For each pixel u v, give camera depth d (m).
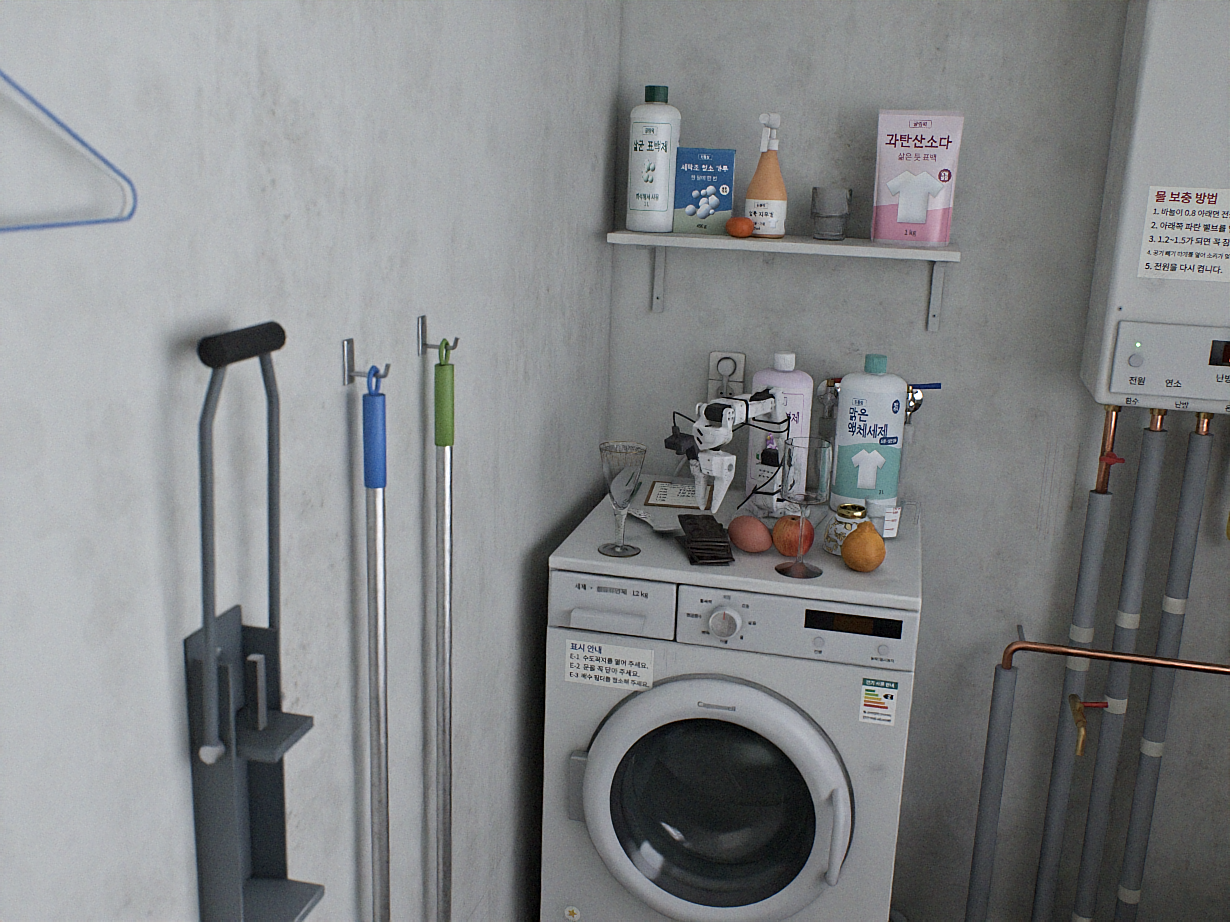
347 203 1.309
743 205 2.413
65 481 0.902
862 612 1.890
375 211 1.378
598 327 2.433
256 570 1.191
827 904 2.026
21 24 0.816
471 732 1.886
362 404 1.392
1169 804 2.490
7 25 0.804
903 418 2.252
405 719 1.611
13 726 0.872
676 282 2.480
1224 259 2.014
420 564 1.612
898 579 1.948
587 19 2.151
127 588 0.989
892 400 2.223
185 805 1.104
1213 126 1.973
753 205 2.274
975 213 2.314
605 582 1.981
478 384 1.770
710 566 1.976
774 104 2.354
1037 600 2.457
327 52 1.234
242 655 1.167
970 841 2.611
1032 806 2.560
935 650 2.531
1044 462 2.391
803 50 2.319
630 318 2.520
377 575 1.386
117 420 0.956
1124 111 2.092
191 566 1.078
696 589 1.947
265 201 1.143
